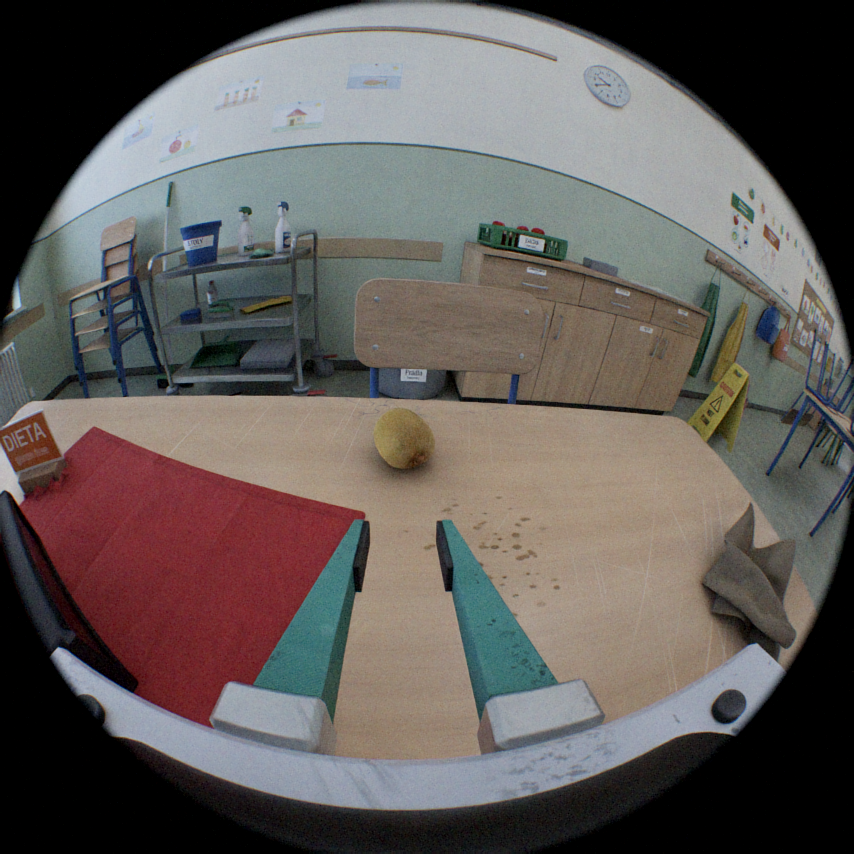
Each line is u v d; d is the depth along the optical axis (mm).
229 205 1394
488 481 283
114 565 159
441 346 629
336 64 942
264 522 223
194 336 1838
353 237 1634
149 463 249
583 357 1694
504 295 603
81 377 1298
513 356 651
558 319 1557
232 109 1003
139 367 1876
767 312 1820
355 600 185
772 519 1217
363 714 128
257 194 1392
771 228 1376
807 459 1892
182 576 172
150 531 193
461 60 978
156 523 200
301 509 238
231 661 137
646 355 1703
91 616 119
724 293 1859
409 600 189
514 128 1274
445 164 1417
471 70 1026
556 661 157
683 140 1129
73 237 1114
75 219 1034
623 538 237
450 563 93
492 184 1496
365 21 728
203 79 771
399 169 1420
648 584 199
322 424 328
